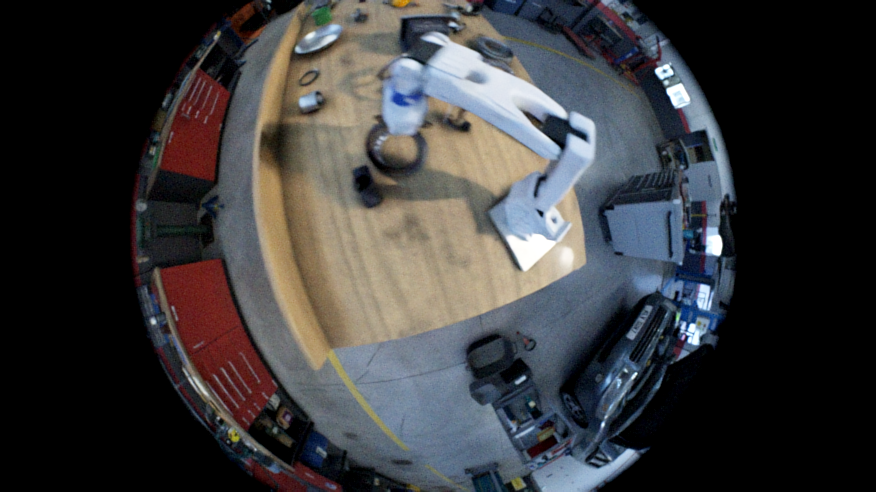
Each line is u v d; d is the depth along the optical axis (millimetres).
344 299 337
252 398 583
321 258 330
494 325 1294
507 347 1258
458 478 1412
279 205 299
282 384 1074
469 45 353
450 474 1372
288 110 305
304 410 1099
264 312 1068
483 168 363
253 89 947
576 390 1119
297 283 306
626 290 1549
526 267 364
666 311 746
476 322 1275
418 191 349
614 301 1509
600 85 1469
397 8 319
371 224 341
